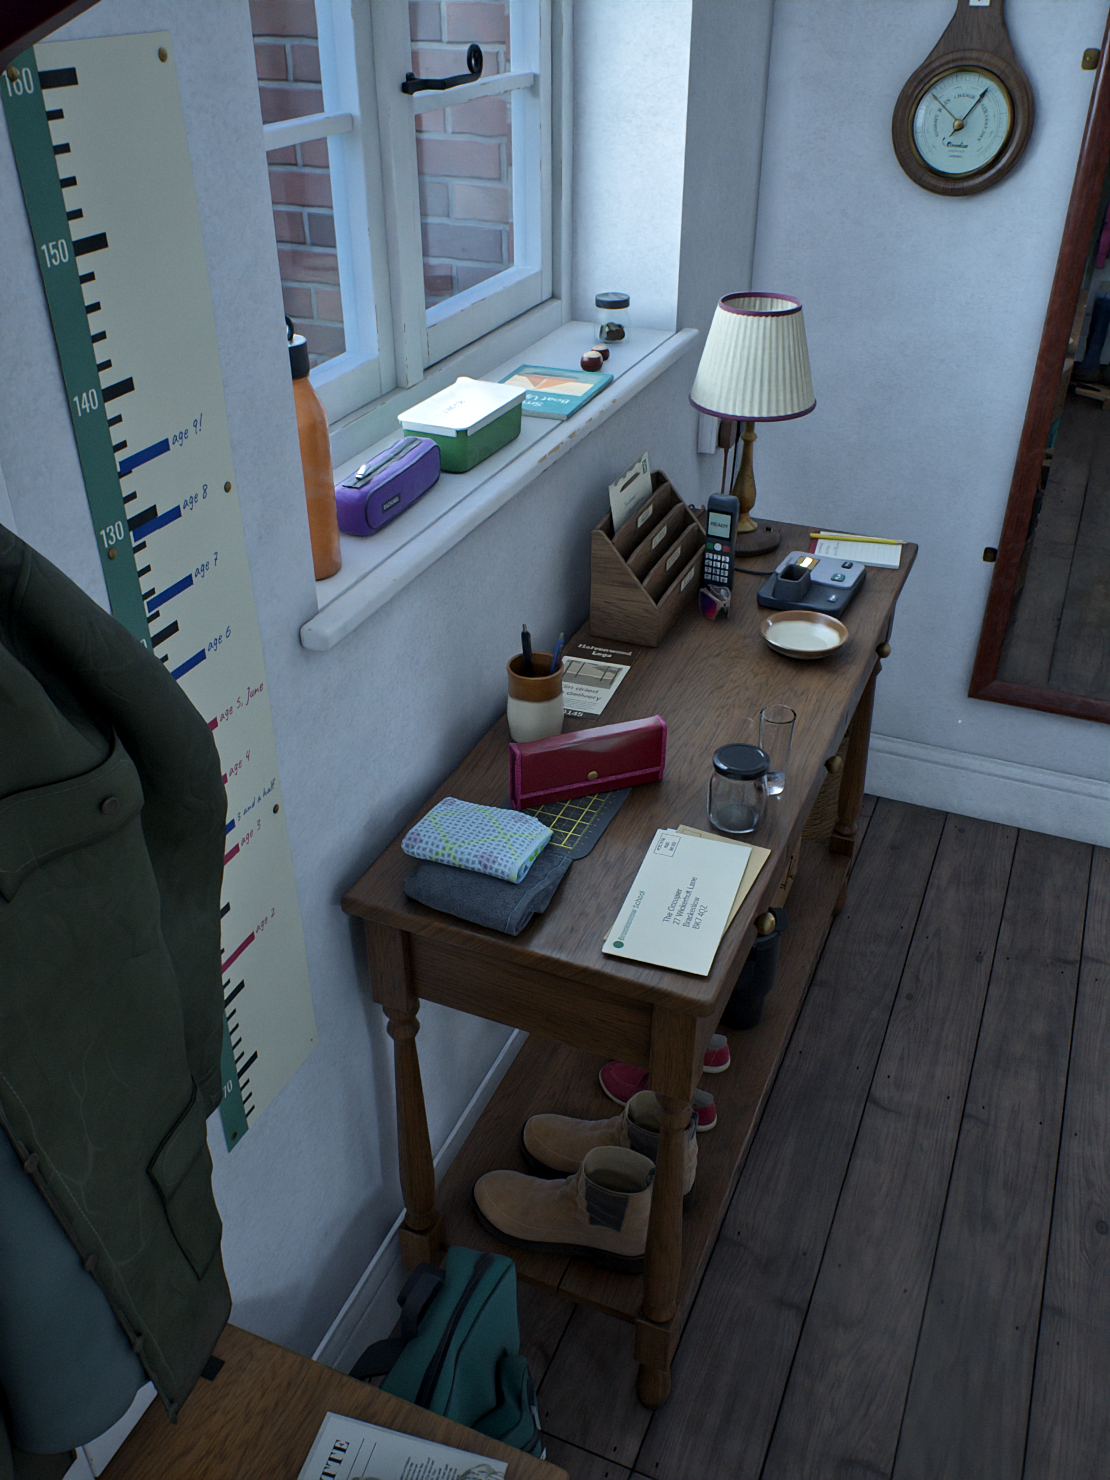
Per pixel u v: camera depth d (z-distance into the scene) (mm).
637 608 1817
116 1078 929
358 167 1506
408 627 1425
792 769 1575
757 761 1433
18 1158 853
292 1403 1246
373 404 1628
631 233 2033
